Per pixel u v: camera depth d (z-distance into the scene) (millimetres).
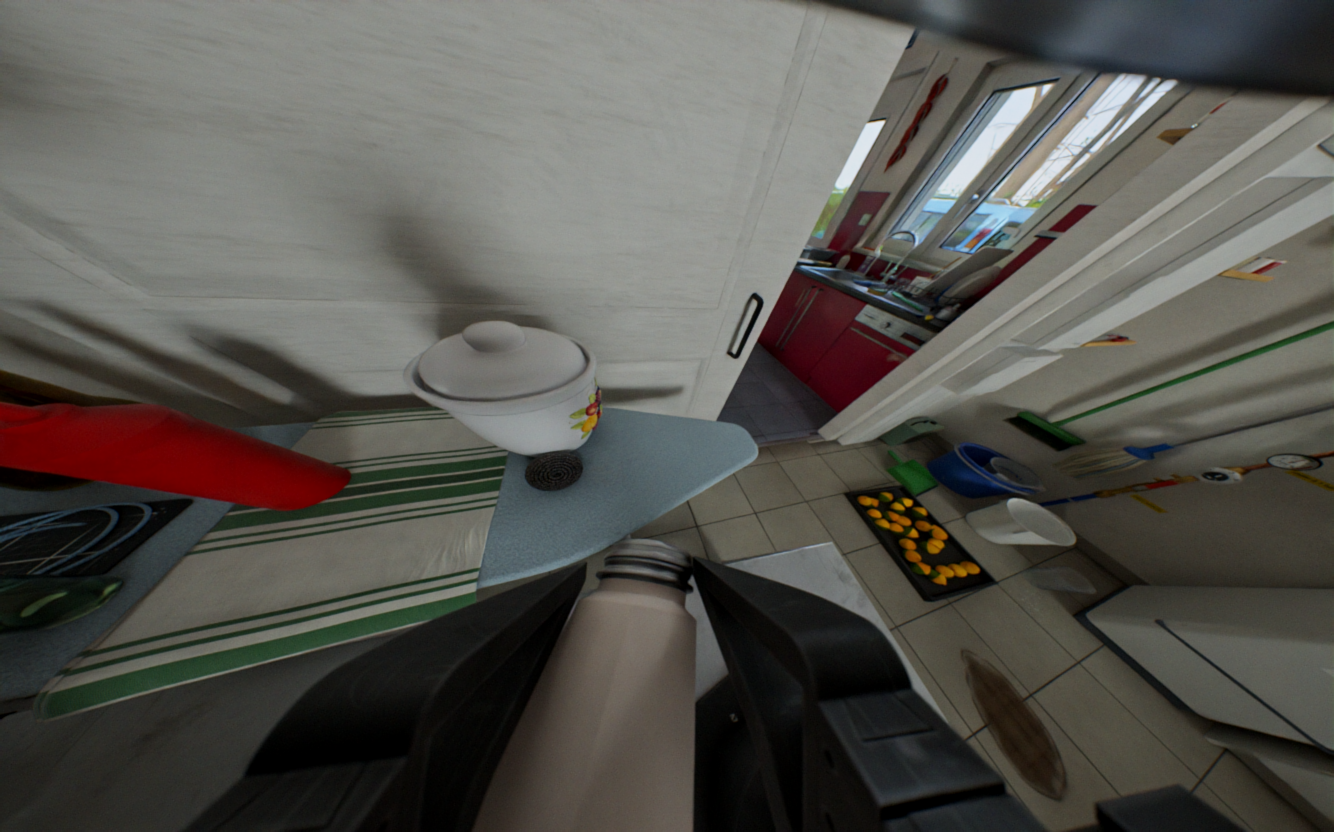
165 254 291
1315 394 819
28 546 271
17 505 298
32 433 186
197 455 238
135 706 250
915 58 1583
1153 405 1065
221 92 219
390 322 405
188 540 293
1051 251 762
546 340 303
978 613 1020
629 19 233
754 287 502
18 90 200
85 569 263
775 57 271
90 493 316
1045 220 1241
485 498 367
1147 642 895
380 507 341
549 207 332
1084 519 1270
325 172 267
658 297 478
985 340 976
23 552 267
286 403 486
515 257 370
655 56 252
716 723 280
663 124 292
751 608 65
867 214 1983
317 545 302
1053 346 877
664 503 396
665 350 593
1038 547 1275
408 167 277
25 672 214
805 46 268
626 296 462
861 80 296
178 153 239
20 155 222
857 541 1187
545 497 381
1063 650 960
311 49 212
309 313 369
